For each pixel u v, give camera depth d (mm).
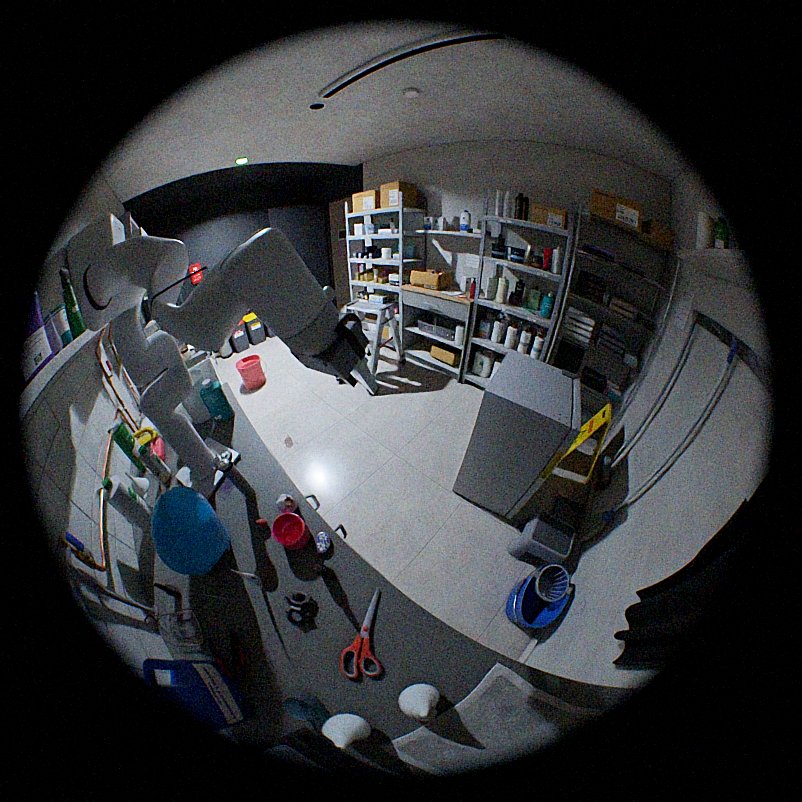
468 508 1378
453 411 2099
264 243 148
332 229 3583
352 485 1527
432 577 1044
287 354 2991
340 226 3662
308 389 2365
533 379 1005
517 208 1247
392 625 305
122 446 404
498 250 1529
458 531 1259
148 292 146
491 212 1623
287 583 356
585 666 210
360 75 325
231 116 381
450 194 1746
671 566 214
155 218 1231
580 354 1486
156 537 220
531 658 504
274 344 3274
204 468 517
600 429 1757
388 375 2546
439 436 1872
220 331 193
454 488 1448
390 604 341
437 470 1621
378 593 356
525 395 910
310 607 322
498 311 2167
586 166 754
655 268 832
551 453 870
